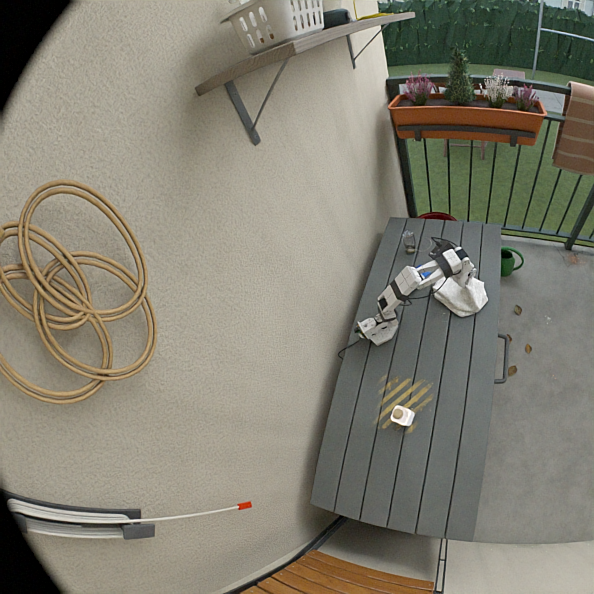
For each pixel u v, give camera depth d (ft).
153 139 0.597
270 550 1.407
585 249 5.243
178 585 0.480
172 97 0.594
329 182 2.187
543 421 3.685
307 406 2.226
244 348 1.430
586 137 2.947
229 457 1.224
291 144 1.556
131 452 0.575
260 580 1.008
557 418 3.683
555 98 10.033
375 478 1.982
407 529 1.748
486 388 2.331
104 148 0.384
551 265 5.075
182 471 0.846
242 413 1.392
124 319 0.631
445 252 2.247
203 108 0.787
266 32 0.647
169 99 0.584
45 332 0.234
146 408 0.712
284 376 1.875
